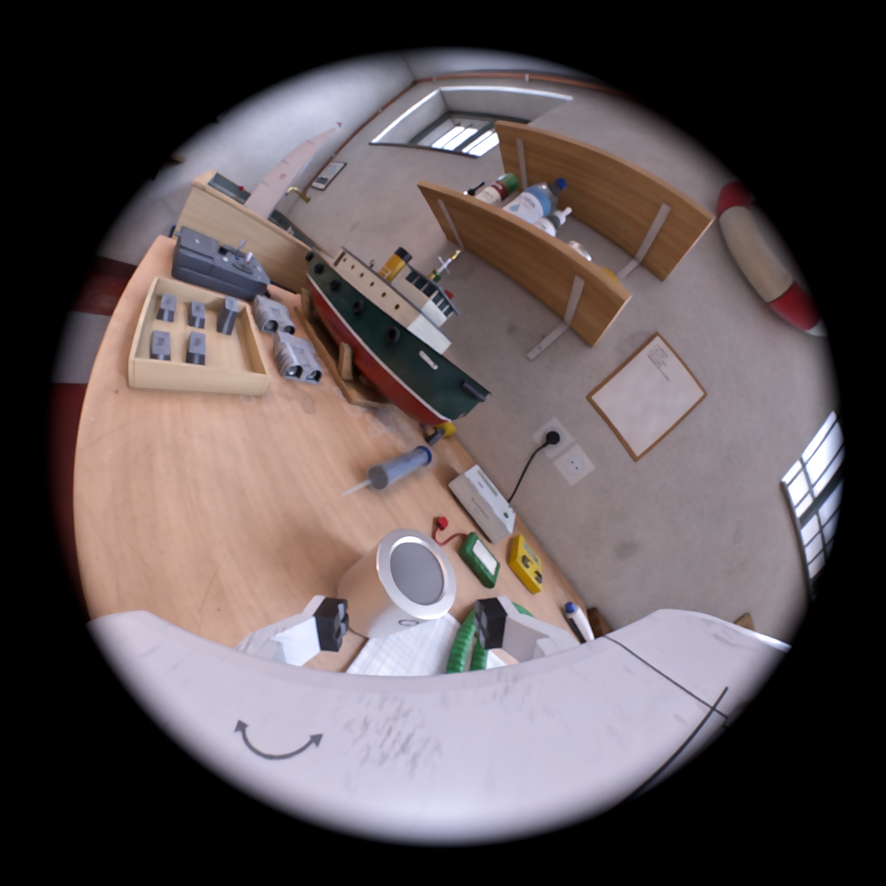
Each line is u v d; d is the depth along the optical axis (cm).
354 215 70.5
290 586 10.6
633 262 35.7
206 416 12.2
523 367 51.3
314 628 6.1
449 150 48.5
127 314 7.9
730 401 30.0
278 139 49.8
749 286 21.9
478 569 24.9
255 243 30.8
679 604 36.3
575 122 29.3
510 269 45.3
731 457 30.8
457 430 59.7
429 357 26.0
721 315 28.0
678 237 21.7
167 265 13.3
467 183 49.7
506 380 53.4
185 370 10.4
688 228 18.5
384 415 36.5
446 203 36.3
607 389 43.4
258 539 10.9
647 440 40.3
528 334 49.9
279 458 16.0
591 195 29.5
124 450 6.1
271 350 23.4
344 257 30.7
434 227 56.5
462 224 41.2
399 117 55.8
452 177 51.3
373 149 64.3
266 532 11.6
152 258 11.3
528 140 25.3
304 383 25.0
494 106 45.6
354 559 15.5
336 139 67.7
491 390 55.1
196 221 18.4
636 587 42.1
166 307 10.7
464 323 56.2
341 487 19.5
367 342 27.0
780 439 23.1
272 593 9.5
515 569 32.3
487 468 57.2
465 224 40.3
